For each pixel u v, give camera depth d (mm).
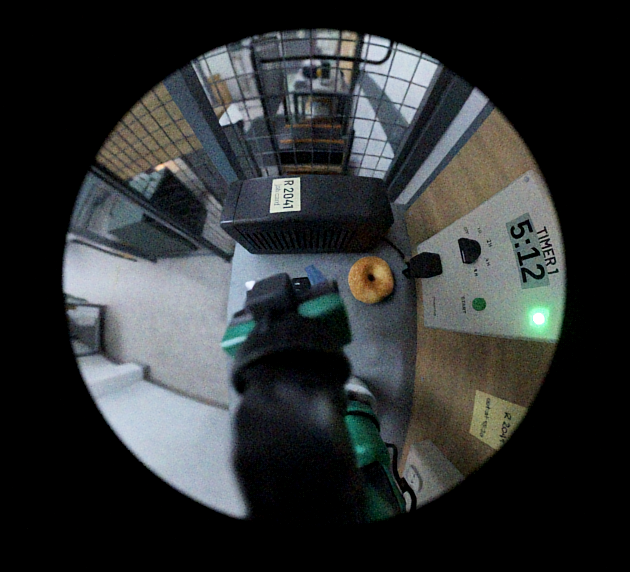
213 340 1131
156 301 1192
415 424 228
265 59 266
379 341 296
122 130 143
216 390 1039
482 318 115
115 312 1150
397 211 359
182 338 1126
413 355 287
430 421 192
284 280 81
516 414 63
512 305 82
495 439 71
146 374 985
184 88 80
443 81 110
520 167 71
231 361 286
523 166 67
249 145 678
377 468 87
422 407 226
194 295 1209
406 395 268
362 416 173
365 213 196
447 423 154
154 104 136
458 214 184
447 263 174
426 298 220
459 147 157
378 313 307
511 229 81
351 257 332
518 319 74
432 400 206
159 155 268
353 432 140
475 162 129
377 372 282
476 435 97
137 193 369
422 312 286
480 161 121
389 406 264
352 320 305
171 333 1131
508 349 99
